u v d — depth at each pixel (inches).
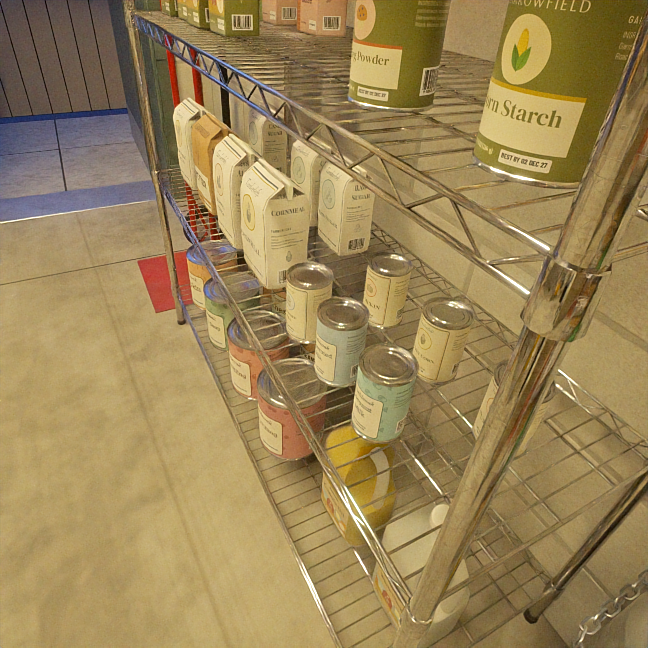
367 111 16.43
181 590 38.30
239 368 45.21
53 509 43.21
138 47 44.95
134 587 38.24
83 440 49.60
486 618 37.80
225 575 39.48
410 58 15.15
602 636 22.14
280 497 45.64
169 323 66.25
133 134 127.47
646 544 27.80
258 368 44.53
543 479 34.36
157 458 48.38
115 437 50.17
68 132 133.92
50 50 133.60
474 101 19.69
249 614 37.16
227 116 74.52
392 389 21.61
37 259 77.96
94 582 38.34
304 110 16.06
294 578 39.61
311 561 40.84
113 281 73.91
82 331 63.82
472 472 11.83
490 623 37.51
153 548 40.93
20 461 47.06
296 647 35.49
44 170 109.89
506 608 38.48
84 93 143.74
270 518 43.84
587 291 7.94
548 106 10.13
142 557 40.24
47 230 86.19
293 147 41.92
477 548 42.53
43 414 52.04
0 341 61.26
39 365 58.14
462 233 35.84
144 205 96.84
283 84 19.18
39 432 50.06
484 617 37.85
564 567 32.68
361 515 20.87
